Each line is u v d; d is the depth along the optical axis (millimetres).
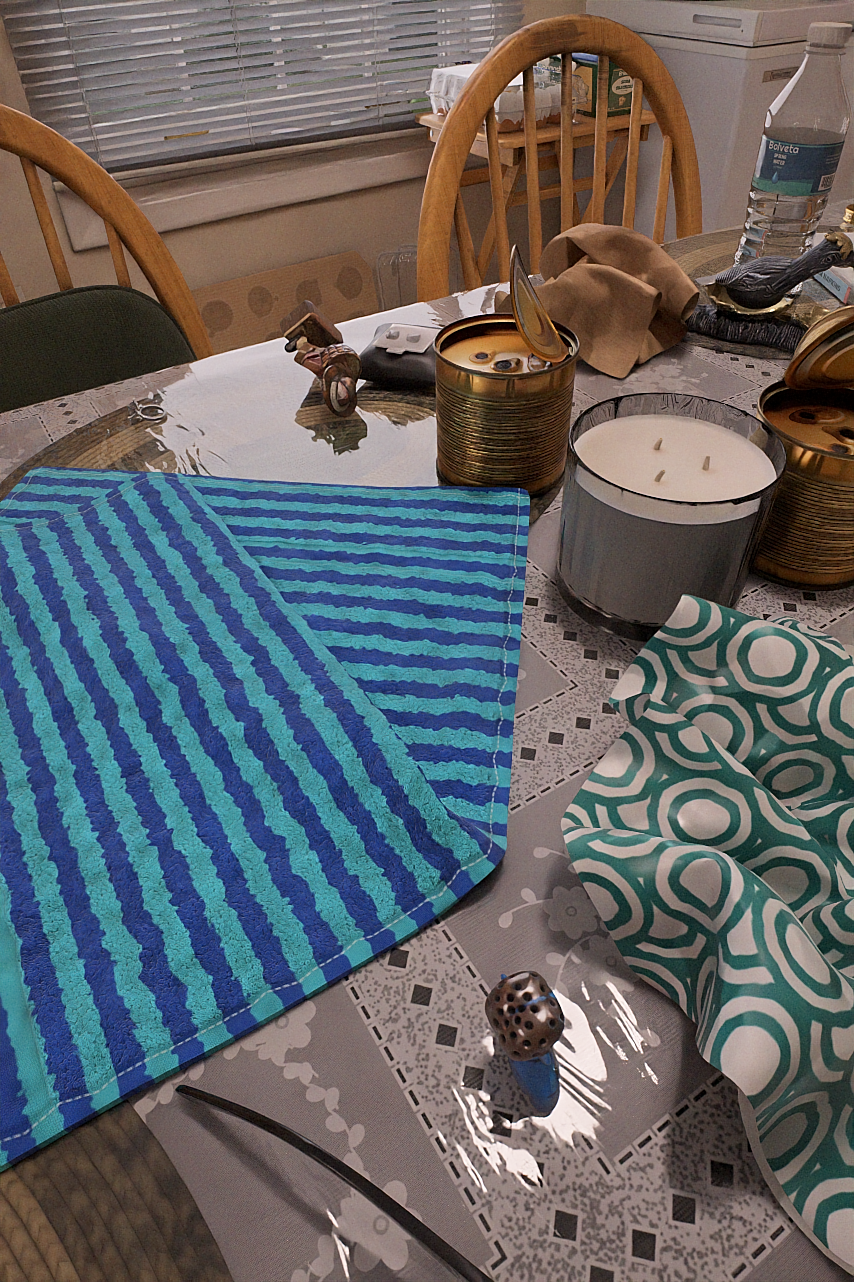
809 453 376
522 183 2239
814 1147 226
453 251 2237
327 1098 250
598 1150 238
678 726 291
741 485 363
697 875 248
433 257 807
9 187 1541
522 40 763
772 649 304
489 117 786
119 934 287
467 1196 230
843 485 377
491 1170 235
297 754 331
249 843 314
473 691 367
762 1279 213
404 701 367
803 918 284
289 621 390
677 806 292
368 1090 252
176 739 348
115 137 1562
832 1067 214
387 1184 233
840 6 1770
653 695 298
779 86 1809
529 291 449
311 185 1879
